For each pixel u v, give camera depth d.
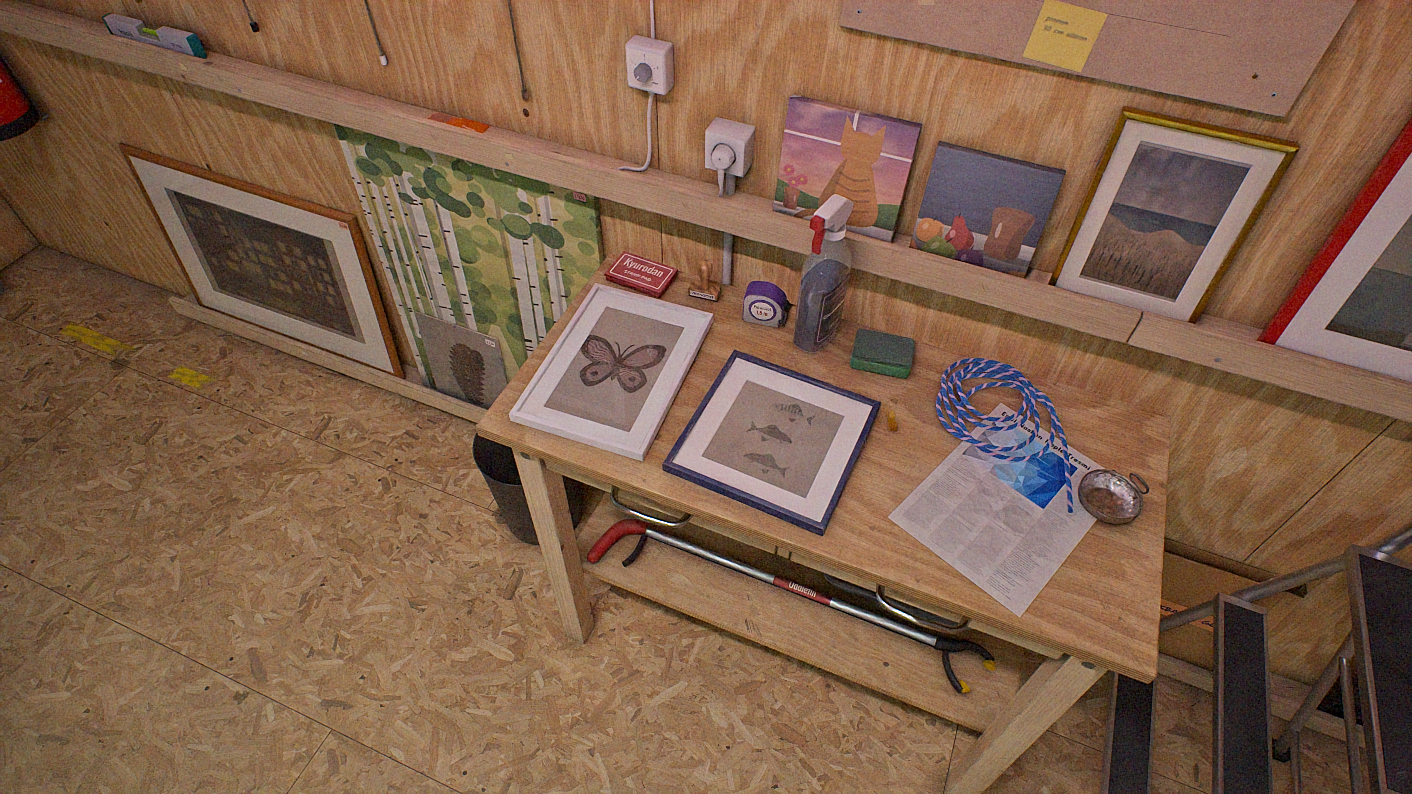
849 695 1.761
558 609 1.728
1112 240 1.150
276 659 1.789
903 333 1.472
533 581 1.923
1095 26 0.977
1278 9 0.895
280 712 1.715
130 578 1.908
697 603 1.605
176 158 1.994
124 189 2.202
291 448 2.161
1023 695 1.258
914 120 1.172
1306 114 0.972
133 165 2.072
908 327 1.457
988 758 1.413
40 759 1.645
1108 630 1.023
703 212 1.341
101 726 1.689
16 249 2.611
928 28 1.055
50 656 1.783
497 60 1.391
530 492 1.372
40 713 1.704
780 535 1.103
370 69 1.523
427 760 1.658
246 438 2.179
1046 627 1.024
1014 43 1.027
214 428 2.199
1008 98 1.097
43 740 1.669
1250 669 1.342
